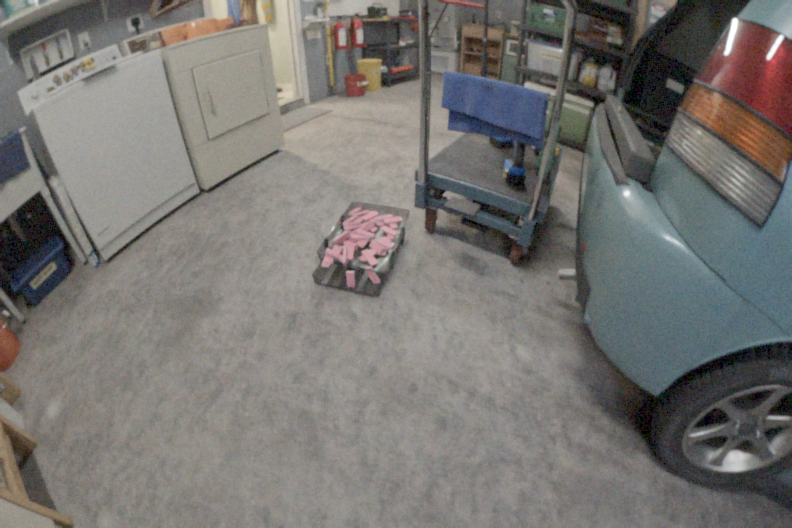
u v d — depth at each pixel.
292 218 1.507
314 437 0.831
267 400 0.905
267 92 1.745
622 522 0.585
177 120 1.441
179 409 0.880
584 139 2.110
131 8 1.169
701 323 0.392
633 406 0.804
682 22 0.620
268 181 1.797
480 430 0.821
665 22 0.672
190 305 1.165
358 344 1.025
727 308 0.338
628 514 0.595
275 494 0.727
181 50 1.146
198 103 1.406
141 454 0.775
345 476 0.760
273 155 2.072
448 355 0.985
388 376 0.947
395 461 0.782
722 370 0.398
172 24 1.488
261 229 1.463
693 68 0.765
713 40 0.559
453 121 0.914
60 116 0.838
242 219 1.536
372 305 1.128
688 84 0.798
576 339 0.993
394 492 0.728
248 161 1.902
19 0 0.452
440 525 0.665
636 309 0.507
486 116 0.822
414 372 0.952
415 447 0.804
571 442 0.765
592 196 0.680
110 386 0.925
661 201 0.457
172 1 1.286
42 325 1.130
